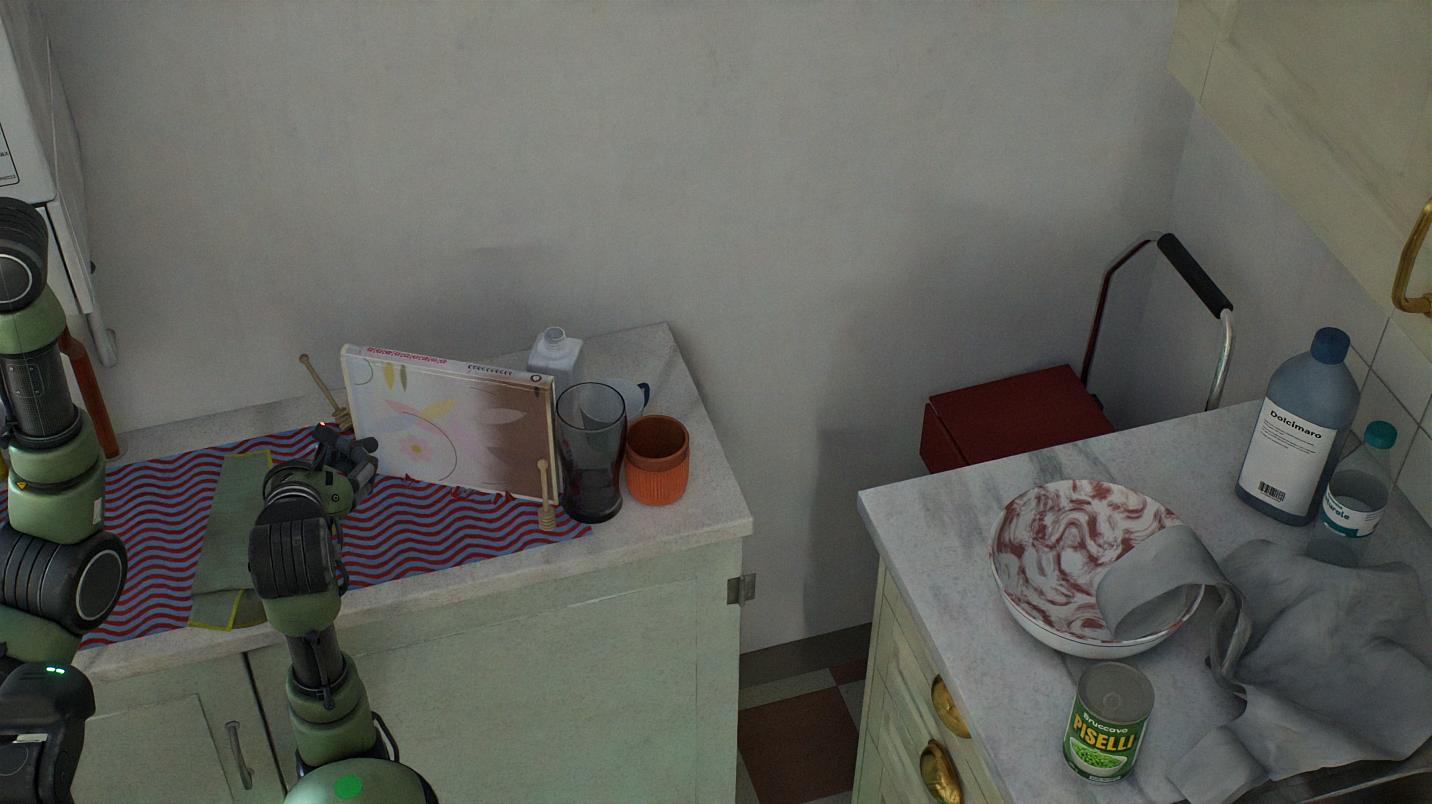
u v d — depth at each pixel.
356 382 2.012
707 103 2.094
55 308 1.492
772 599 2.808
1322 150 1.508
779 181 2.211
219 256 2.039
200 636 1.942
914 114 2.201
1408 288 1.428
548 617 2.087
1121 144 2.343
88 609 1.615
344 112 1.955
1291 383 1.895
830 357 2.461
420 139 2.009
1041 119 2.270
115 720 1.985
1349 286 2.077
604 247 2.201
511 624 2.075
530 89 2.007
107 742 2.007
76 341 1.967
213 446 2.153
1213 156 2.314
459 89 1.979
